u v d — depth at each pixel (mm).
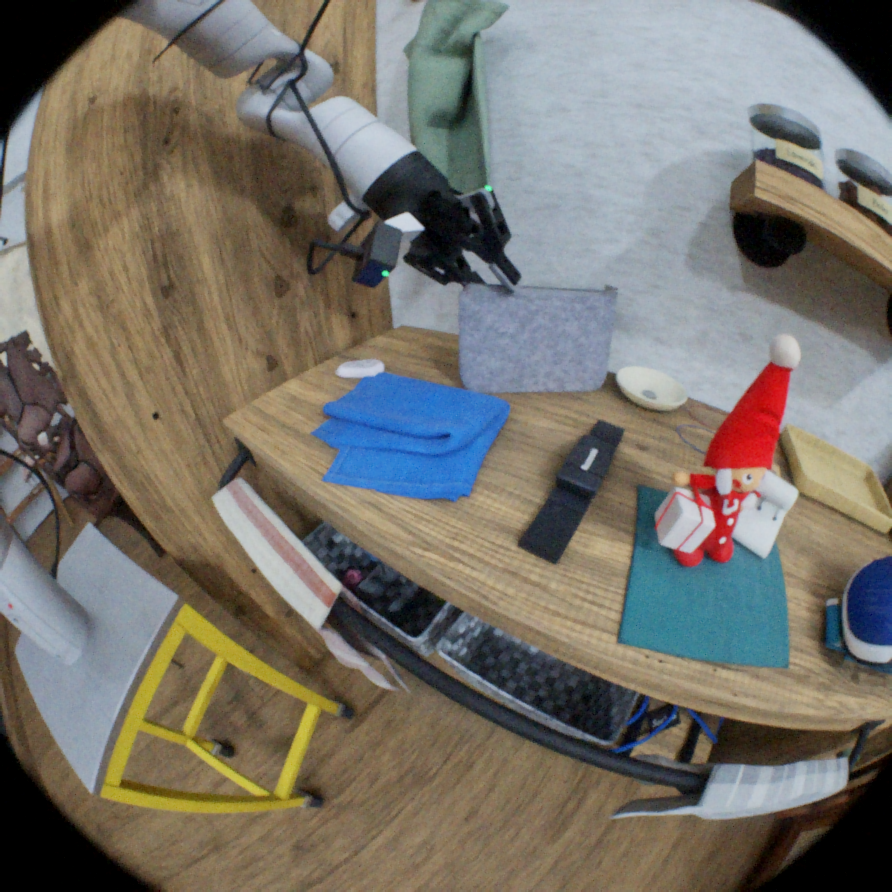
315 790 448
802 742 122
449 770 527
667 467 277
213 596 441
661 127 220
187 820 227
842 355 210
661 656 146
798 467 232
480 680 353
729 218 240
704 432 318
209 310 332
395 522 243
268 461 307
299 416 365
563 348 357
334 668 741
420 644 426
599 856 267
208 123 199
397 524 242
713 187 230
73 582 210
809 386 263
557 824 377
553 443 312
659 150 242
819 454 262
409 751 567
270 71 144
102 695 122
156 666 191
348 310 531
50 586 138
